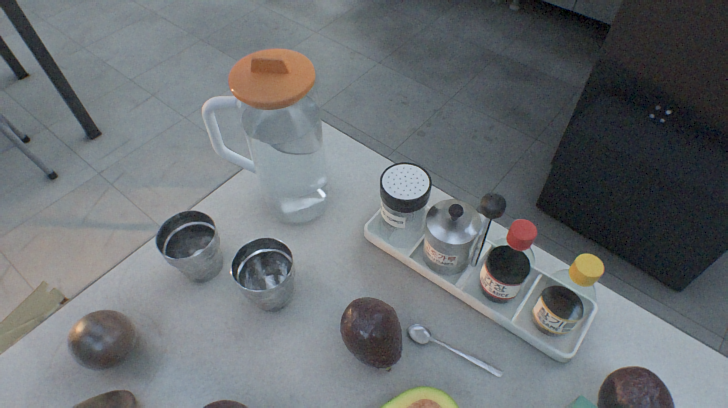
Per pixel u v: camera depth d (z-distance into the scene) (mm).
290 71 520
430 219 576
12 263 1537
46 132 1914
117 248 1567
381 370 554
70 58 2222
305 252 655
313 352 568
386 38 2283
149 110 1987
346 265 641
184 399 537
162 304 610
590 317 566
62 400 538
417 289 617
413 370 553
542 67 2126
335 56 2200
